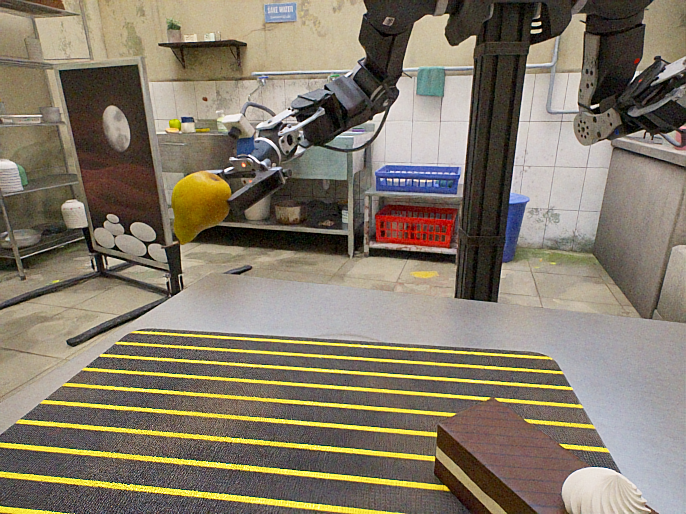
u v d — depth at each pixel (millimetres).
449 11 617
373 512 262
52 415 347
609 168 2875
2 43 2864
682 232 1904
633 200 2398
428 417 342
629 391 378
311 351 435
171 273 2283
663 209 2017
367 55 775
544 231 3157
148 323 500
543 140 2965
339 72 3144
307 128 764
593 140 726
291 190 3593
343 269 2808
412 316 514
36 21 3064
